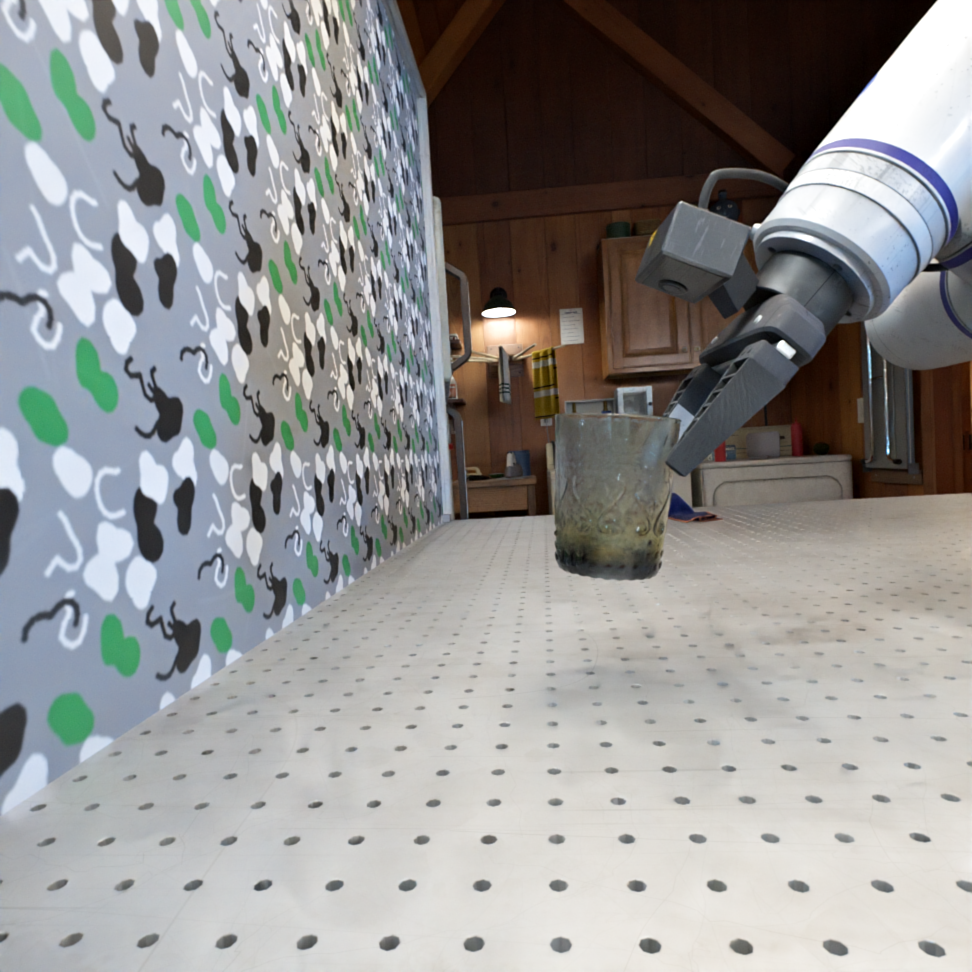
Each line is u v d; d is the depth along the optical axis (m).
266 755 0.318
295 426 0.630
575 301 3.948
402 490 1.089
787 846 0.222
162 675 0.394
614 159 3.892
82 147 0.349
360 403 0.864
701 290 0.412
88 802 0.282
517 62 3.903
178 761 0.317
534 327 3.973
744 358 0.362
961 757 0.275
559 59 3.886
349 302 0.839
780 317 0.353
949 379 2.495
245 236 0.543
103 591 0.346
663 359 3.617
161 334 0.413
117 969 0.184
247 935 0.195
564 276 3.946
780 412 3.899
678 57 3.839
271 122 0.613
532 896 0.204
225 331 0.499
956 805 0.240
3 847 0.251
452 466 4.049
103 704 0.341
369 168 0.987
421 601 0.650
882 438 2.808
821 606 0.536
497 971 0.175
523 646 0.474
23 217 0.306
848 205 0.366
